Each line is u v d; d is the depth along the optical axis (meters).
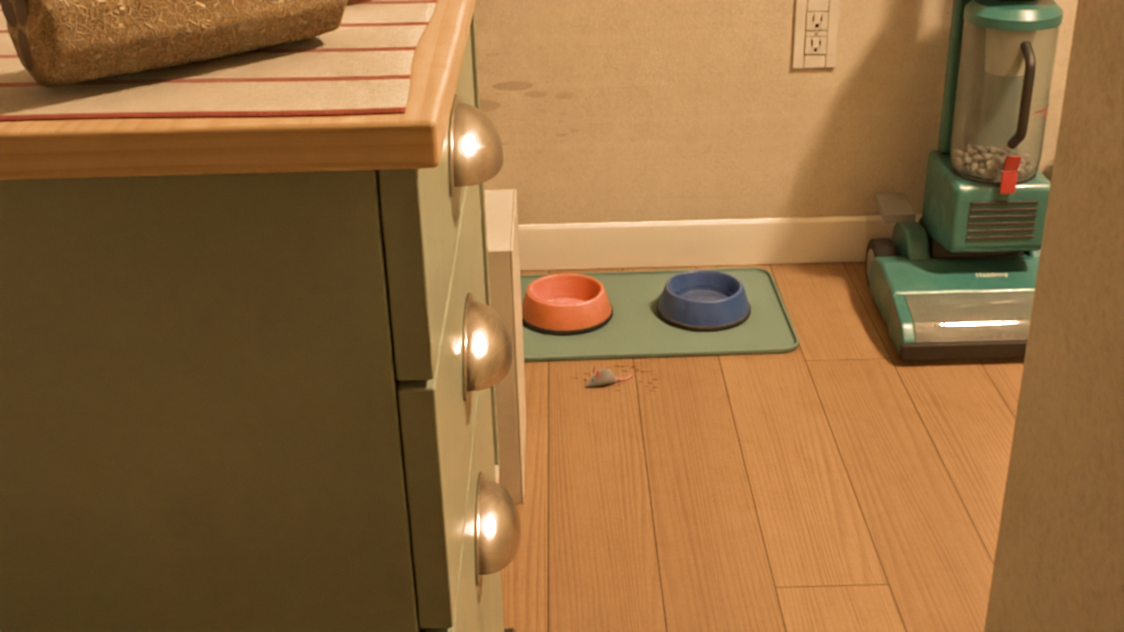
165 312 0.587
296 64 0.608
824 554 1.508
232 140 0.530
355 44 0.639
